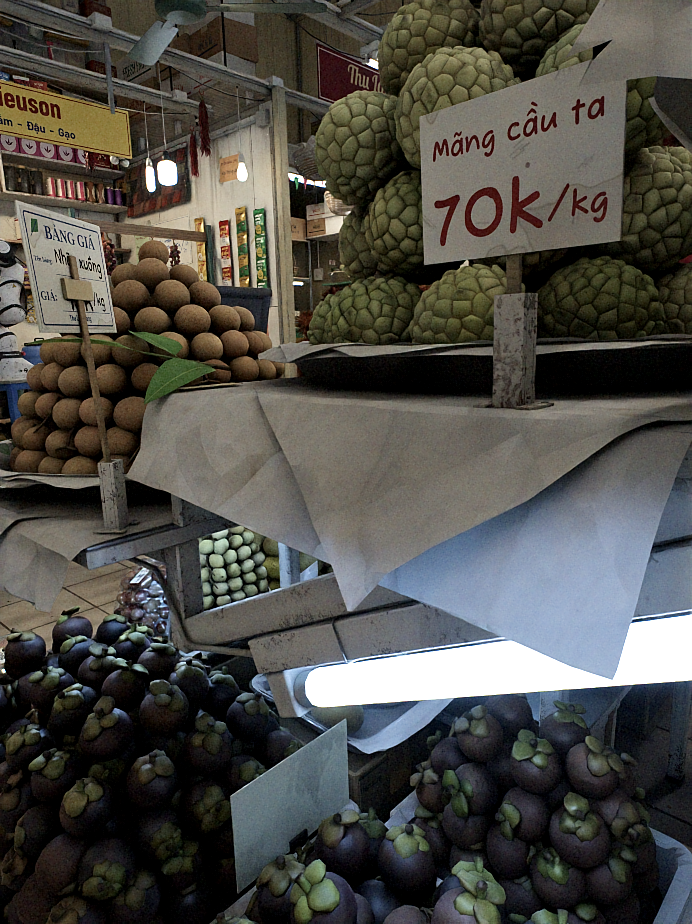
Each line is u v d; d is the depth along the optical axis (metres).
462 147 0.330
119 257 5.641
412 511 0.296
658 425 0.276
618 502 0.256
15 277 3.305
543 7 0.438
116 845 0.607
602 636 0.241
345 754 0.690
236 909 0.664
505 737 0.733
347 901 0.470
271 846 0.621
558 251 0.449
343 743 0.685
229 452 0.424
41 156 4.813
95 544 0.520
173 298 0.712
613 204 0.283
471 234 0.337
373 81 4.768
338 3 3.137
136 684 0.757
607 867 0.603
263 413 0.428
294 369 4.397
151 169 4.166
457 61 0.424
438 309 0.433
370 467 0.350
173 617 0.586
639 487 0.255
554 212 0.303
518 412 0.311
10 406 3.137
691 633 0.281
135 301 0.707
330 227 6.943
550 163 0.299
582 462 0.277
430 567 0.296
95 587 2.645
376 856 0.609
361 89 4.685
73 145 3.230
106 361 0.680
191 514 0.564
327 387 0.522
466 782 0.670
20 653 0.851
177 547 0.576
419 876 0.547
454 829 0.672
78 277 0.516
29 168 4.995
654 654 0.291
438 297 0.437
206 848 0.689
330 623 0.436
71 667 0.825
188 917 0.641
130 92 4.006
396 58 0.503
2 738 0.788
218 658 1.136
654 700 1.569
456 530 0.274
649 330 0.437
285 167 4.131
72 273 0.510
